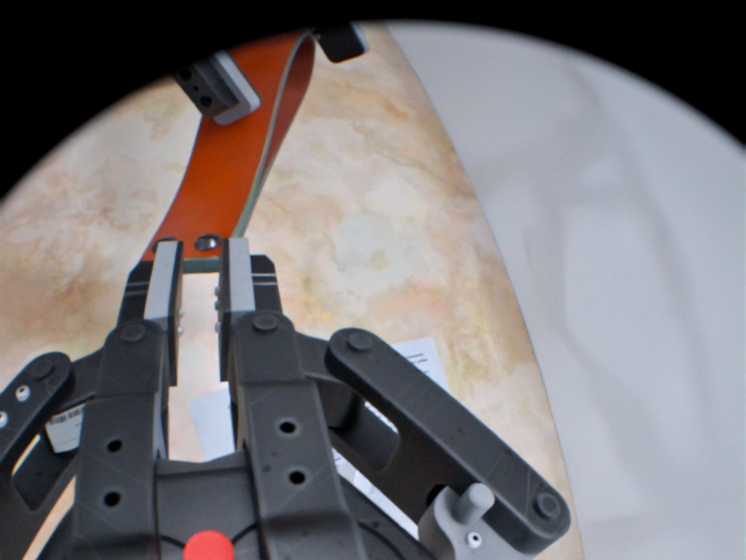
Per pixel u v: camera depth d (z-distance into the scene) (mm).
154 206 355
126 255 355
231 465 70
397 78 446
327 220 451
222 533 64
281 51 101
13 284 297
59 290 328
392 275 499
